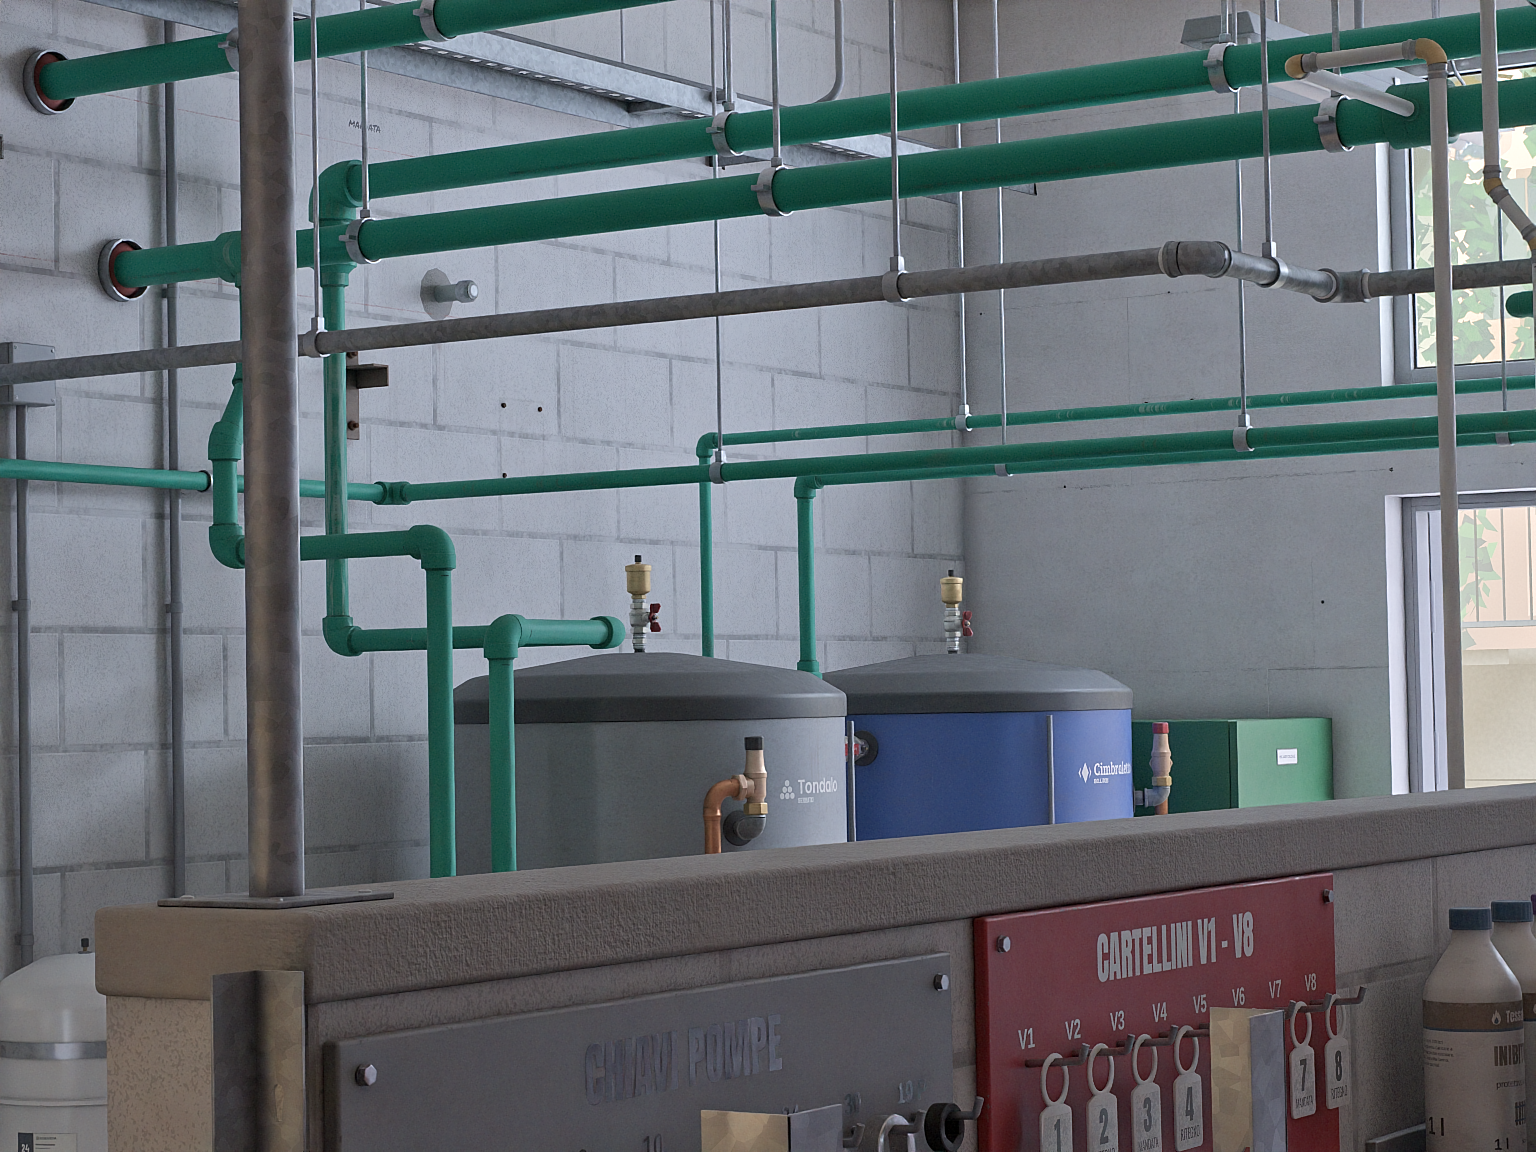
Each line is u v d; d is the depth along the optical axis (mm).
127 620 5631
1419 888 3074
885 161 4777
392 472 6238
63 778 5492
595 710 5662
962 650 8028
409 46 6064
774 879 2144
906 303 7864
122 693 5615
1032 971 2418
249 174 1864
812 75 7547
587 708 5665
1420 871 3078
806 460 5627
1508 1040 2937
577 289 6755
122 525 5629
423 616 6299
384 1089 1800
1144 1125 2506
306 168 6063
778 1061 2129
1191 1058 2633
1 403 5382
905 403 7843
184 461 5763
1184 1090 2566
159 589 5699
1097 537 7855
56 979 5104
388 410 6234
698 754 5675
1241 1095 1443
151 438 5696
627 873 2110
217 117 5867
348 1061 1776
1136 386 7807
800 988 2155
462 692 5867
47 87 5477
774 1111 2123
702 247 7144
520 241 5166
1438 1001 2951
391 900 1862
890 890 2266
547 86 6442
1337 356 7526
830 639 7523
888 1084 2243
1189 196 7742
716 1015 2072
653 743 5660
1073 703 6693
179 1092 1818
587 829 5662
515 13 4941
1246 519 7642
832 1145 1123
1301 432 5120
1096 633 7851
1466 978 2942
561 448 6689
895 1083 2250
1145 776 7199
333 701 6071
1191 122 4510
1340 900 2920
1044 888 2451
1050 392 7934
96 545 5576
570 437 6716
